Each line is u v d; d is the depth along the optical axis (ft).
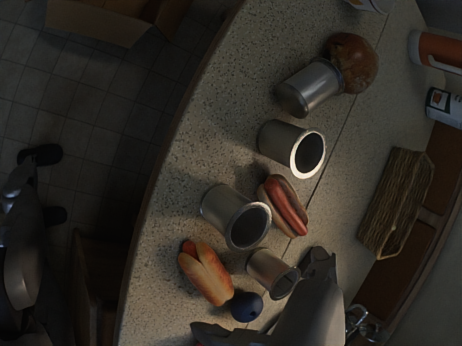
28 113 1.925
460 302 3.396
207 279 1.119
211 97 0.950
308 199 1.575
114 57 2.429
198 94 0.911
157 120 3.177
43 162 2.192
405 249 3.963
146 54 2.682
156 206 0.979
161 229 1.031
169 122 3.301
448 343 3.322
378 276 4.150
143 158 3.255
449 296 3.556
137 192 3.374
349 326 2.336
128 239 3.518
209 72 0.899
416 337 3.740
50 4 1.063
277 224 1.362
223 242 1.280
